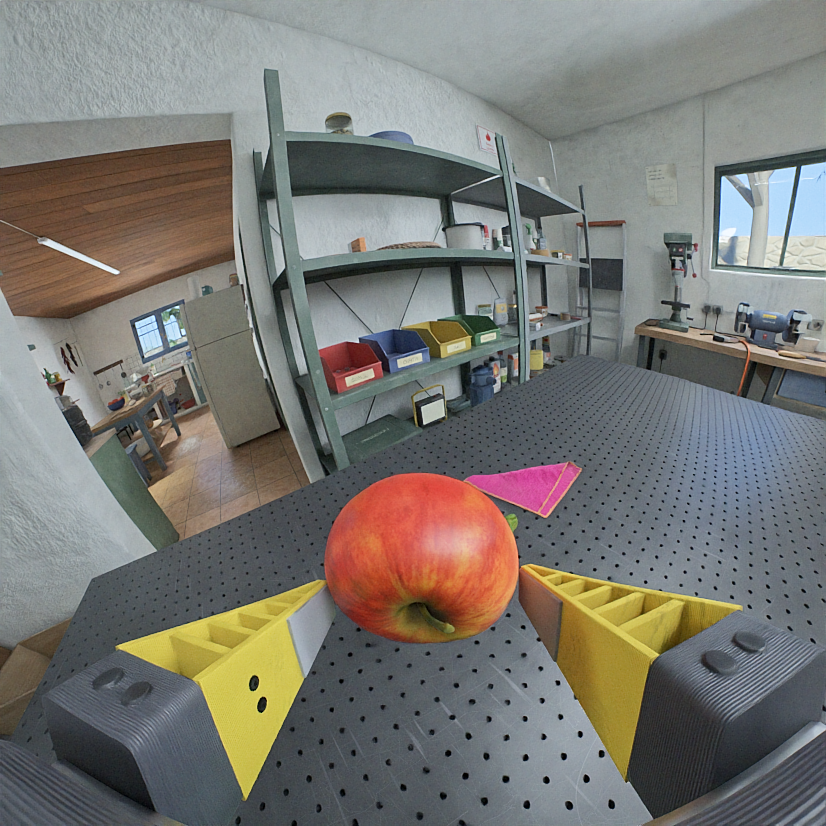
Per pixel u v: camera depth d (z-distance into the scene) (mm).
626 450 478
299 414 1055
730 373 1093
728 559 200
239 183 615
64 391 2024
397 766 119
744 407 491
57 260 1055
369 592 63
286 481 1832
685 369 1389
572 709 139
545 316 1644
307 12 365
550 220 1644
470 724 149
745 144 523
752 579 163
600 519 349
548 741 120
